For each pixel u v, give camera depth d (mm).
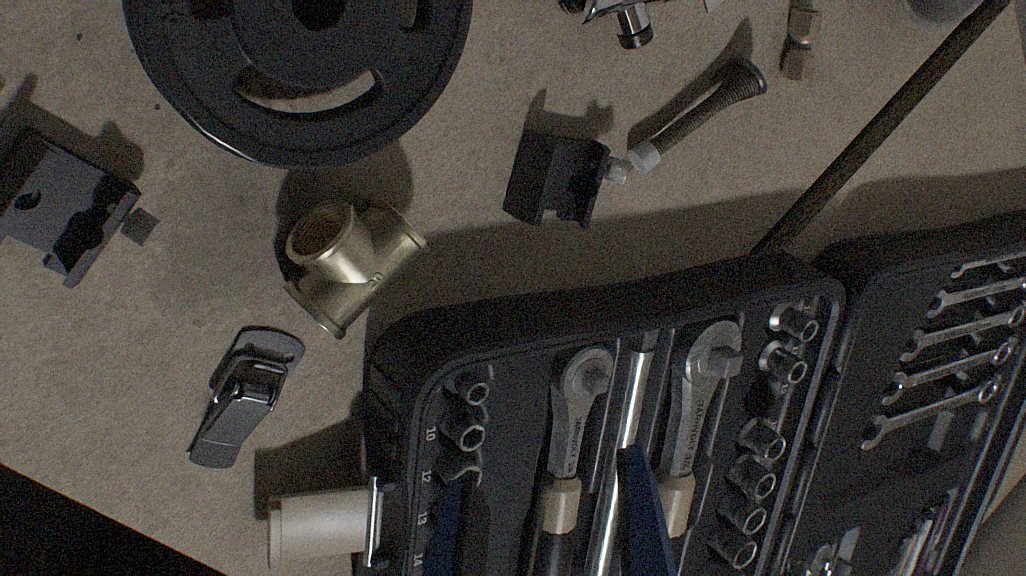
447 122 433
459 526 177
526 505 529
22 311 362
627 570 158
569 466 531
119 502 421
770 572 689
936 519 885
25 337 367
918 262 628
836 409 686
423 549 497
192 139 371
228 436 433
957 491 880
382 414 451
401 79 374
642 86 490
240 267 406
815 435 638
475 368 469
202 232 389
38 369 375
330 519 461
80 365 384
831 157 604
